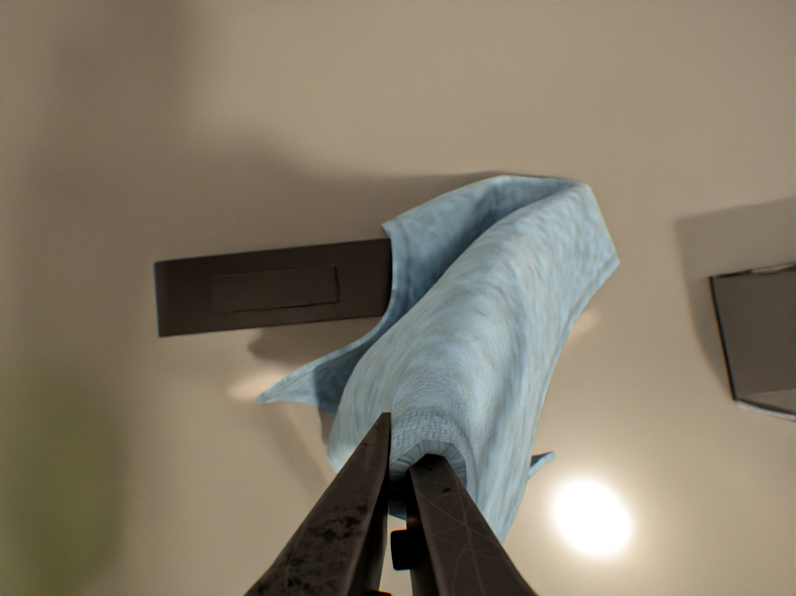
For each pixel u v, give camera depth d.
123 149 0.334
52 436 0.329
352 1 0.330
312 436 0.321
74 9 0.340
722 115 0.315
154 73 0.335
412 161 0.324
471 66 0.325
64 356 0.331
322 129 0.328
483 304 0.136
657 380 0.311
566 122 0.320
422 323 0.129
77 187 0.335
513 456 0.142
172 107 0.334
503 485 0.134
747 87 0.315
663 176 0.316
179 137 0.333
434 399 0.088
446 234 0.269
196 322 0.253
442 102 0.325
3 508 0.329
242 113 0.331
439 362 0.099
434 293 0.159
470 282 0.151
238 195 0.329
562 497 0.311
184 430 0.325
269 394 0.265
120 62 0.337
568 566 0.309
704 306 0.311
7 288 0.335
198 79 0.334
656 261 0.314
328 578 0.058
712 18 0.318
